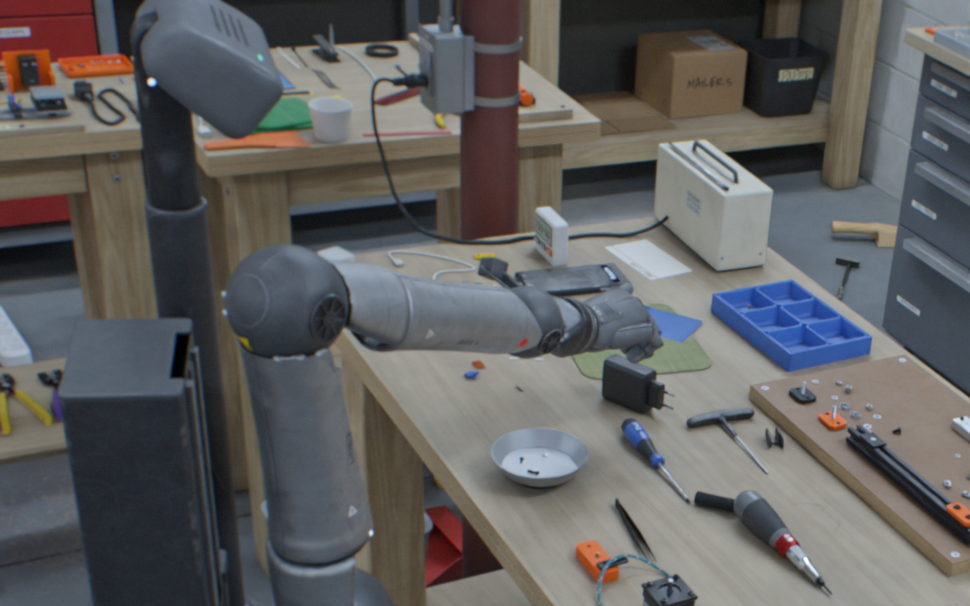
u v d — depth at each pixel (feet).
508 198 7.806
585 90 16.667
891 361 6.813
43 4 11.510
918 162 12.519
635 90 16.388
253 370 4.253
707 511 5.709
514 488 5.685
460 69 7.359
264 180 8.415
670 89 15.769
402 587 7.782
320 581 4.611
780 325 7.083
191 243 4.564
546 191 9.422
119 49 13.867
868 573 5.491
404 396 6.159
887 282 14.835
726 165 7.497
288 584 4.631
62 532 9.899
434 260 7.272
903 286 13.046
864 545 5.642
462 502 5.688
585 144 15.093
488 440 5.951
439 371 6.367
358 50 9.781
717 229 7.426
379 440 7.269
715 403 6.417
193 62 4.126
